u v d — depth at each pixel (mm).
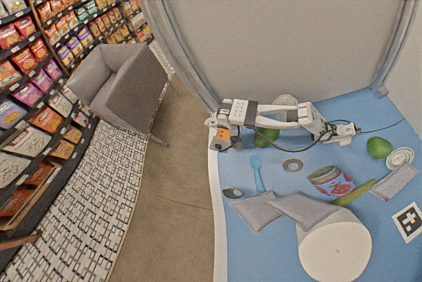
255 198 100
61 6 519
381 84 460
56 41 374
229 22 301
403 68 379
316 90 446
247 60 347
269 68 369
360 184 123
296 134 358
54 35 363
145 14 225
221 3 283
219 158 260
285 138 346
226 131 238
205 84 344
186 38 300
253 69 362
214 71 348
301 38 345
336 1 321
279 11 309
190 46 309
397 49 379
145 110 646
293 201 89
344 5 329
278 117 352
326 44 366
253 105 260
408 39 367
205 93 325
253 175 209
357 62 422
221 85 373
